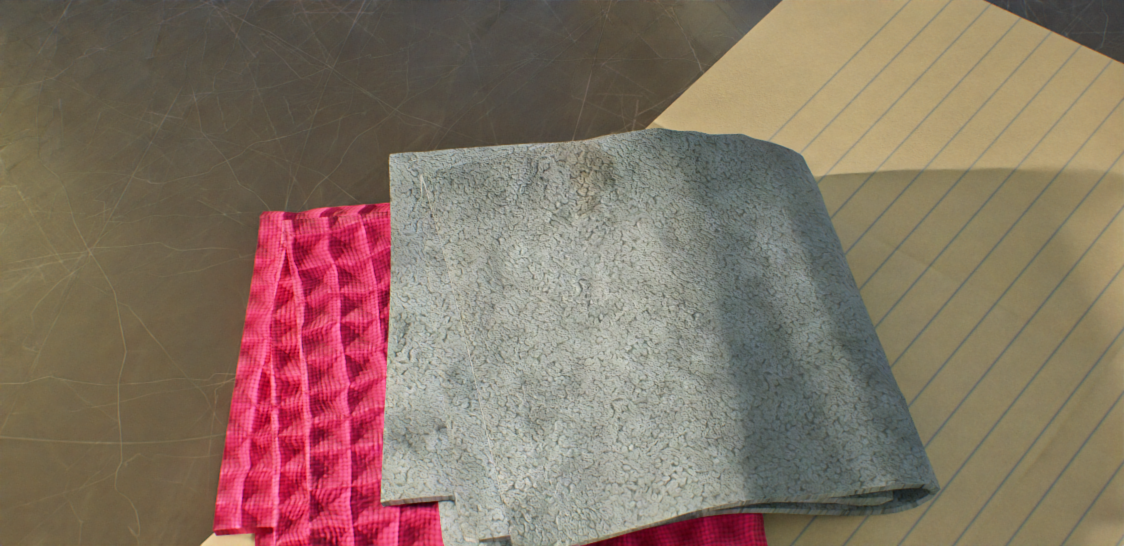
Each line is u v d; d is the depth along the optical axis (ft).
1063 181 1.418
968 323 1.335
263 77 1.514
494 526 1.188
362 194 1.431
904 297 1.351
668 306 1.267
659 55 1.518
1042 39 1.516
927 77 1.492
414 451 1.229
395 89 1.502
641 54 1.519
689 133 1.358
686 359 1.241
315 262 1.343
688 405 1.220
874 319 1.339
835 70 1.500
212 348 1.340
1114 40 1.514
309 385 1.279
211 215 1.421
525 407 1.233
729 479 1.190
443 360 1.268
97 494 1.264
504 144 1.460
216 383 1.321
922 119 1.463
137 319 1.359
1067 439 1.269
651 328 1.257
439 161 1.358
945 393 1.296
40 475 1.275
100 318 1.361
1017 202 1.406
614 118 1.474
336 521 1.210
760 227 1.325
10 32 1.557
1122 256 1.370
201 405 1.309
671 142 1.351
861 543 1.222
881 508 1.230
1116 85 1.481
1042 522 1.229
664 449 1.203
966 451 1.266
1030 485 1.247
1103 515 1.231
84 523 1.250
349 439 1.250
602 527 1.180
